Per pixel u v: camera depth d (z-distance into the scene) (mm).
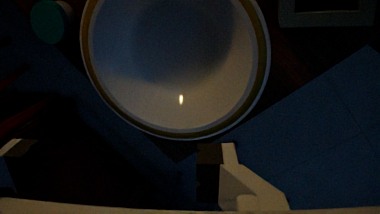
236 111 321
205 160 90
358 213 52
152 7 323
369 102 1042
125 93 364
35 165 104
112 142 1559
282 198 69
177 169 1537
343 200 1356
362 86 1017
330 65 313
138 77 373
